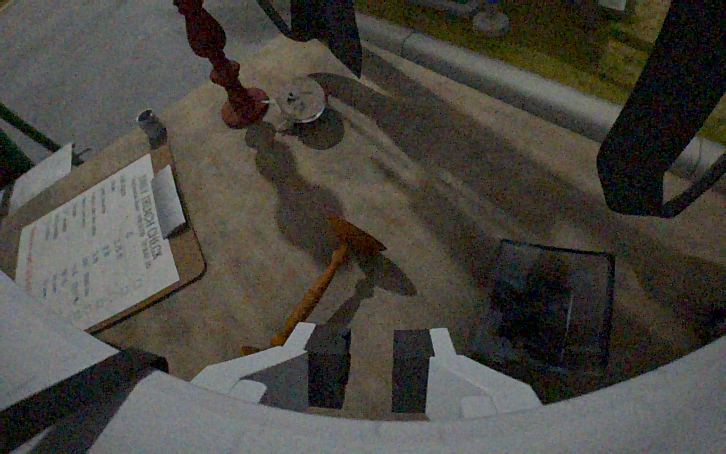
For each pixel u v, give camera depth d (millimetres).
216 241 267
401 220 260
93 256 245
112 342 165
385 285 211
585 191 228
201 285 226
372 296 205
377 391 138
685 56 96
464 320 172
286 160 348
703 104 92
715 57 84
